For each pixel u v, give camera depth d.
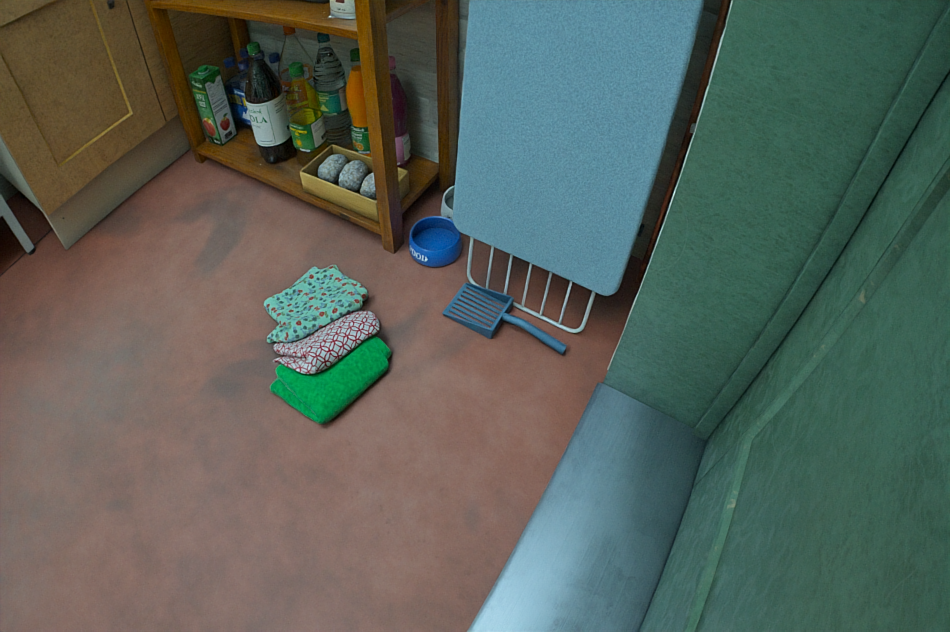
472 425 0.957
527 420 0.963
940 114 0.356
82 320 1.103
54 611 0.695
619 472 0.890
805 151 0.508
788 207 0.565
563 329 1.090
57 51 0.980
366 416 0.967
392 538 0.826
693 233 0.675
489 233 1.033
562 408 0.978
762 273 0.647
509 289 1.163
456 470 0.902
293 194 1.300
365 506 0.860
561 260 0.974
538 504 0.862
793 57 0.451
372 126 0.980
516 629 0.729
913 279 0.355
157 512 0.831
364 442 0.934
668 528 0.822
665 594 0.689
